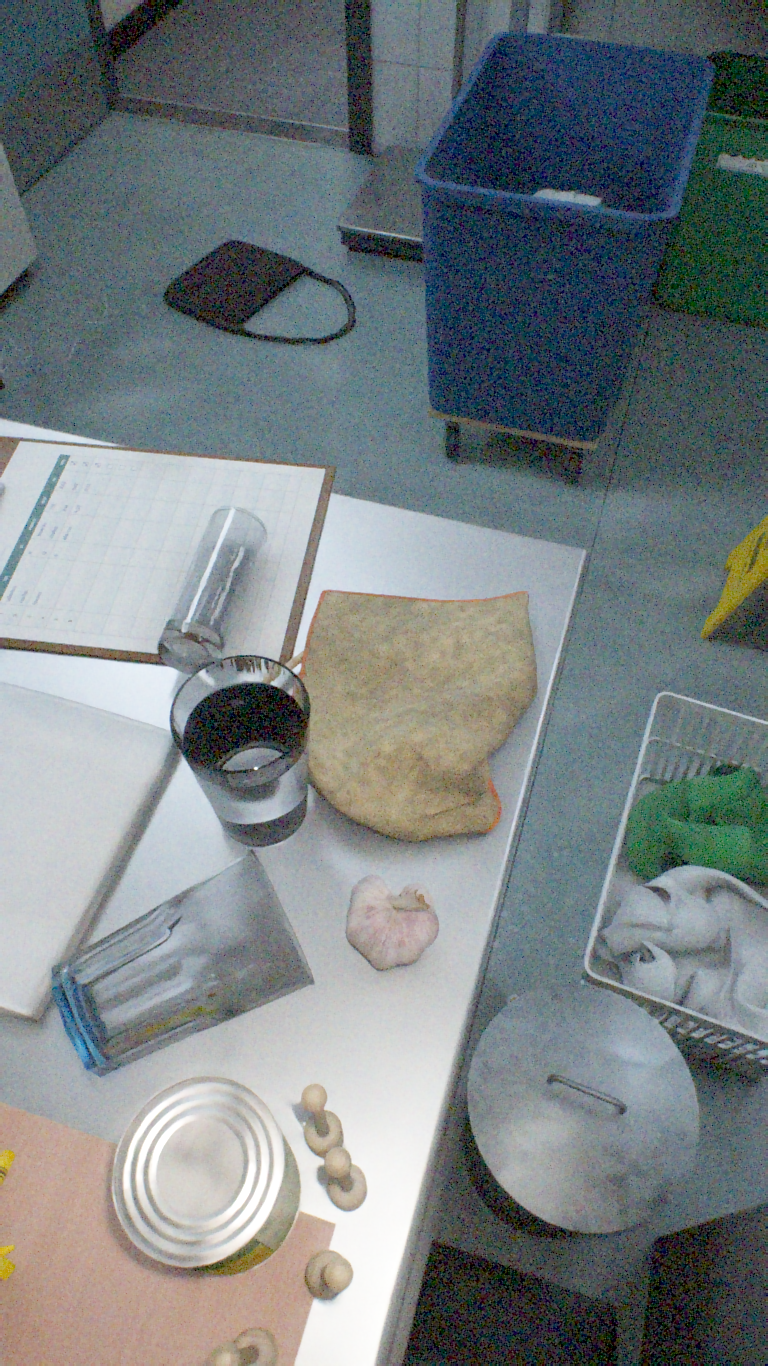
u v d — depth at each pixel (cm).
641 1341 132.0
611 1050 116.3
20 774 62.4
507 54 219.9
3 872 58.4
